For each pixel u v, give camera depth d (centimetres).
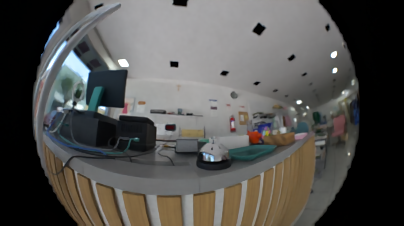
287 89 245.3
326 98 233.1
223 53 149.9
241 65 176.4
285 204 12.2
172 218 8.0
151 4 59.0
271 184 13.7
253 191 12.3
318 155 60.5
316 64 92.6
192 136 185.4
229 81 242.5
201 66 189.0
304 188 16.8
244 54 145.1
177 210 8.8
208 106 236.5
